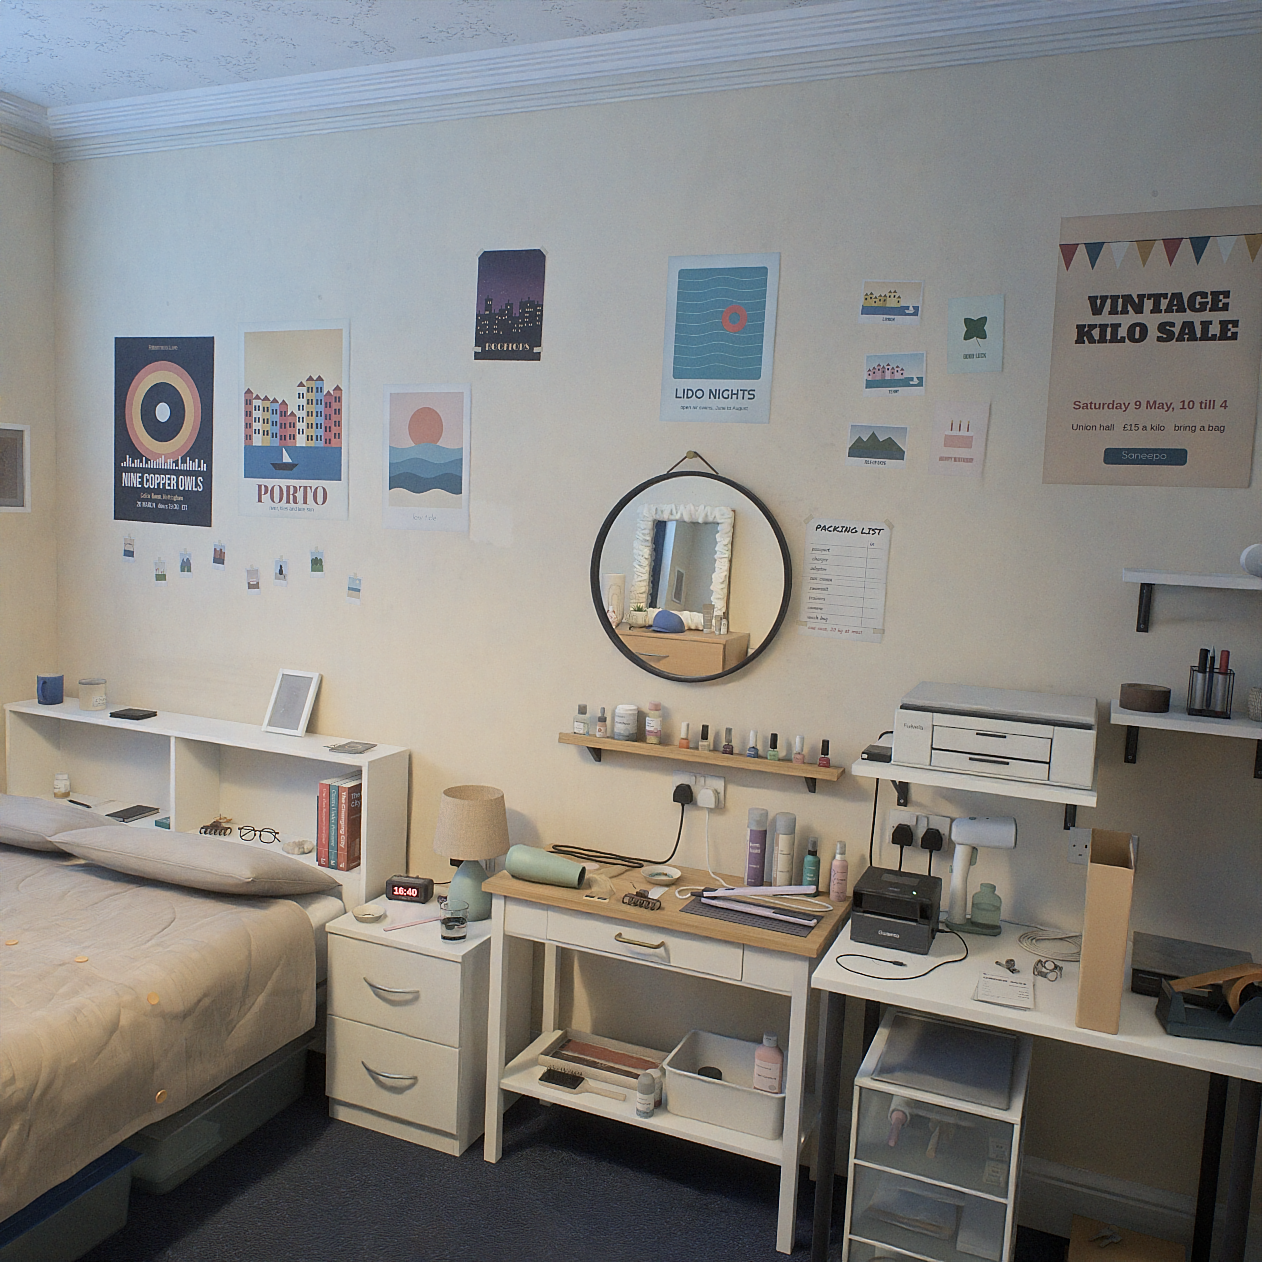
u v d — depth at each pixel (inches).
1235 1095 99.52
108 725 138.23
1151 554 98.71
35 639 149.69
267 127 131.61
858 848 111.21
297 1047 122.16
